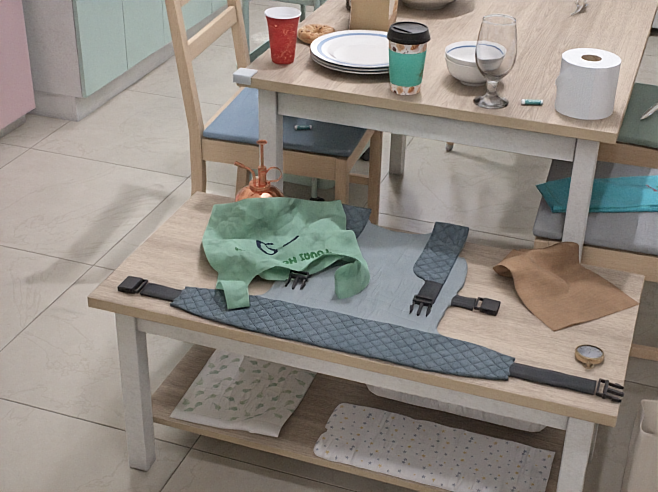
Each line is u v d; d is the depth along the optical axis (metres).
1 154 3.628
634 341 2.746
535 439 2.220
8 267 2.996
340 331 1.957
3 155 3.622
